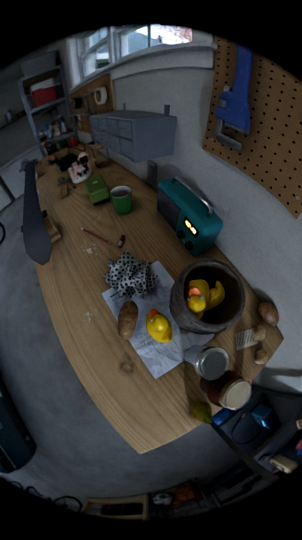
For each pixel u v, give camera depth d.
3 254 1.655
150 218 0.581
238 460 0.472
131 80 0.250
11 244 1.722
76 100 0.519
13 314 1.292
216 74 0.088
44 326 1.254
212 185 0.387
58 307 0.439
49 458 0.518
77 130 1.056
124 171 0.754
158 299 0.445
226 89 0.103
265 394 0.531
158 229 0.556
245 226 0.366
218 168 0.329
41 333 1.223
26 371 1.037
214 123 0.218
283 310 0.344
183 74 0.142
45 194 0.713
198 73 0.117
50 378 1.037
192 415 0.260
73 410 0.911
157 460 0.652
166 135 0.349
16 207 2.126
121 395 0.330
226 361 0.248
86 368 0.362
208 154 0.322
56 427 0.791
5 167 1.547
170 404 0.314
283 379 0.390
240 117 0.137
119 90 0.331
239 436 0.417
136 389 0.338
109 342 0.396
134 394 0.331
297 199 0.171
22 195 2.296
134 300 0.445
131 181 0.702
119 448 0.735
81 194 0.675
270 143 0.149
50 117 1.600
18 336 1.191
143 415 0.301
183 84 0.177
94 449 0.708
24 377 1.005
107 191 0.574
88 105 0.547
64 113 1.035
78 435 0.779
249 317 0.408
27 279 1.472
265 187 0.229
